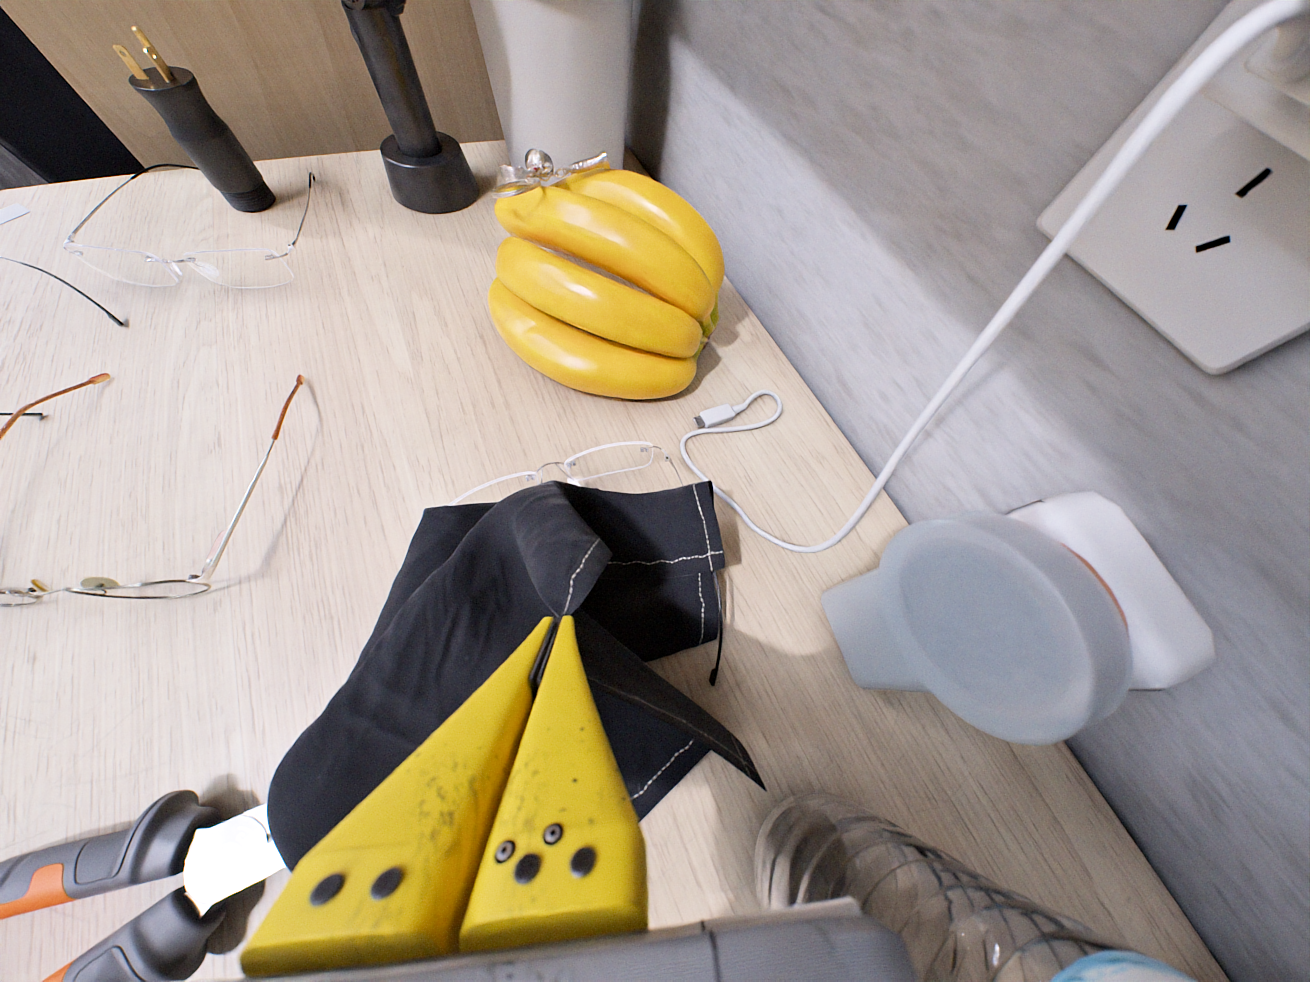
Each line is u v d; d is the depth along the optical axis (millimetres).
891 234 215
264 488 217
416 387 259
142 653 177
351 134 389
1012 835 197
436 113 404
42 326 239
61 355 232
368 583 204
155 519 202
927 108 178
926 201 193
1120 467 163
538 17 253
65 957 134
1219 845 174
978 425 210
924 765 206
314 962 58
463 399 261
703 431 274
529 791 78
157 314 255
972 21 153
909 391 240
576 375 249
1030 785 209
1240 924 175
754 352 319
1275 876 159
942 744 212
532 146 325
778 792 191
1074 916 185
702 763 192
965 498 232
